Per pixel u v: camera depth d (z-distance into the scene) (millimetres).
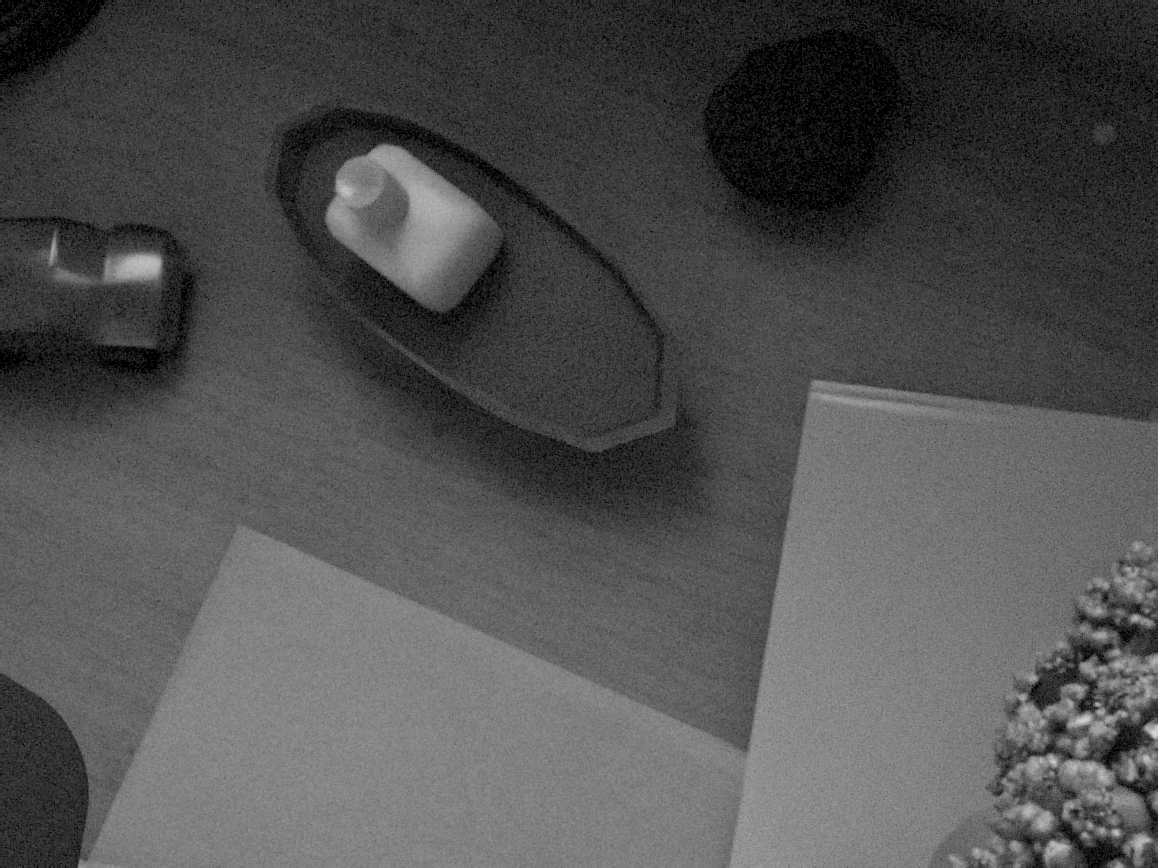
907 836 458
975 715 459
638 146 526
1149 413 473
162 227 562
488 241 492
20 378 565
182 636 533
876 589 472
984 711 459
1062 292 485
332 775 512
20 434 561
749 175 488
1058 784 354
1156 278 479
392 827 504
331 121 524
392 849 503
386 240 485
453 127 543
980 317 490
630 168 525
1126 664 365
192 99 569
